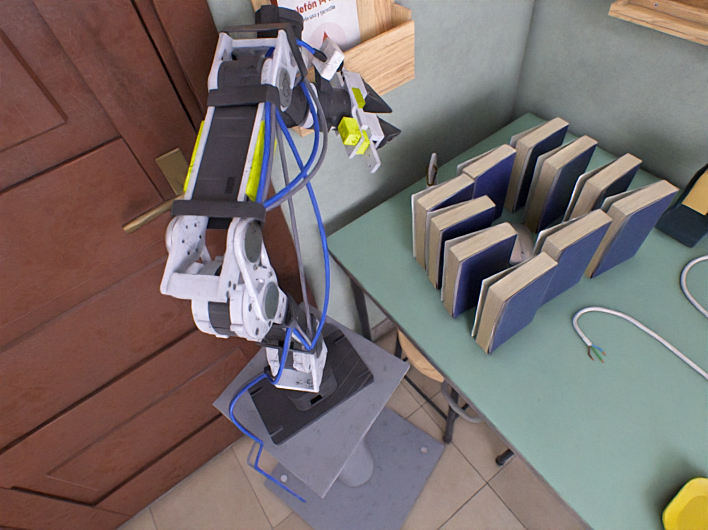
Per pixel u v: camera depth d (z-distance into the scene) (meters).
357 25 0.717
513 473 1.289
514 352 0.739
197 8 0.558
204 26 0.576
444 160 1.149
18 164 0.569
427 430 1.393
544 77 1.057
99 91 0.563
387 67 0.752
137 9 0.538
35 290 0.679
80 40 0.517
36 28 0.495
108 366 0.881
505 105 1.163
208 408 1.212
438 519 1.240
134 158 0.645
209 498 1.343
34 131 0.551
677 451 0.620
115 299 0.789
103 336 0.825
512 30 0.988
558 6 0.934
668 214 0.851
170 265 0.391
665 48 0.810
